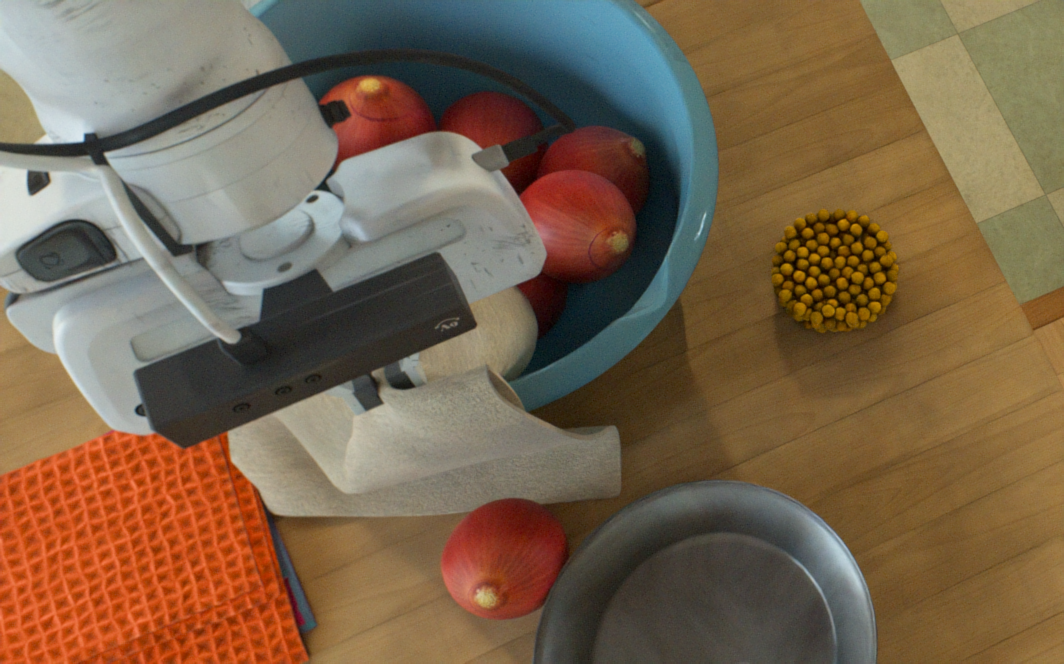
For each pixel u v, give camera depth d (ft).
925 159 3.034
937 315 2.903
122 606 2.568
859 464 2.780
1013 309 2.916
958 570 2.714
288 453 2.656
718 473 2.762
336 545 2.682
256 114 1.703
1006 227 6.249
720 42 3.114
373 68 2.828
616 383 2.819
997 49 6.578
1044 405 2.843
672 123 2.659
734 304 2.891
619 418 2.793
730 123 3.043
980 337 2.890
